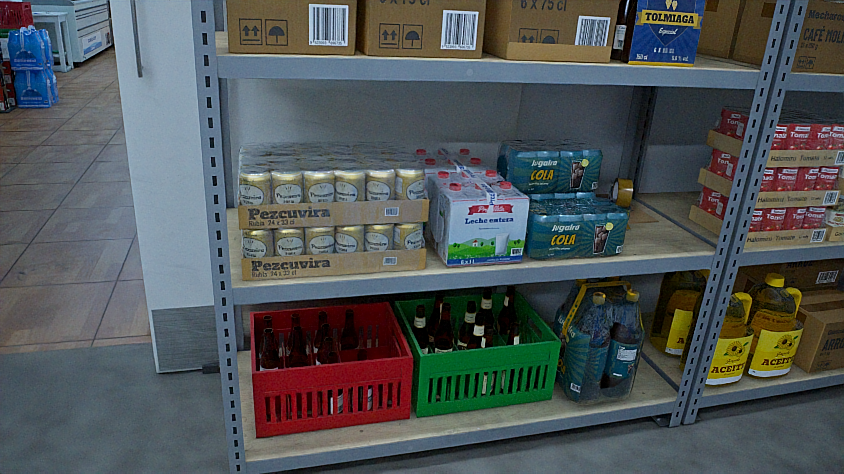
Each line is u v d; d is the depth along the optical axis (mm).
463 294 2102
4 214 3056
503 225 1431
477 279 1443
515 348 1653
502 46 1298
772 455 1737
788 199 1640
